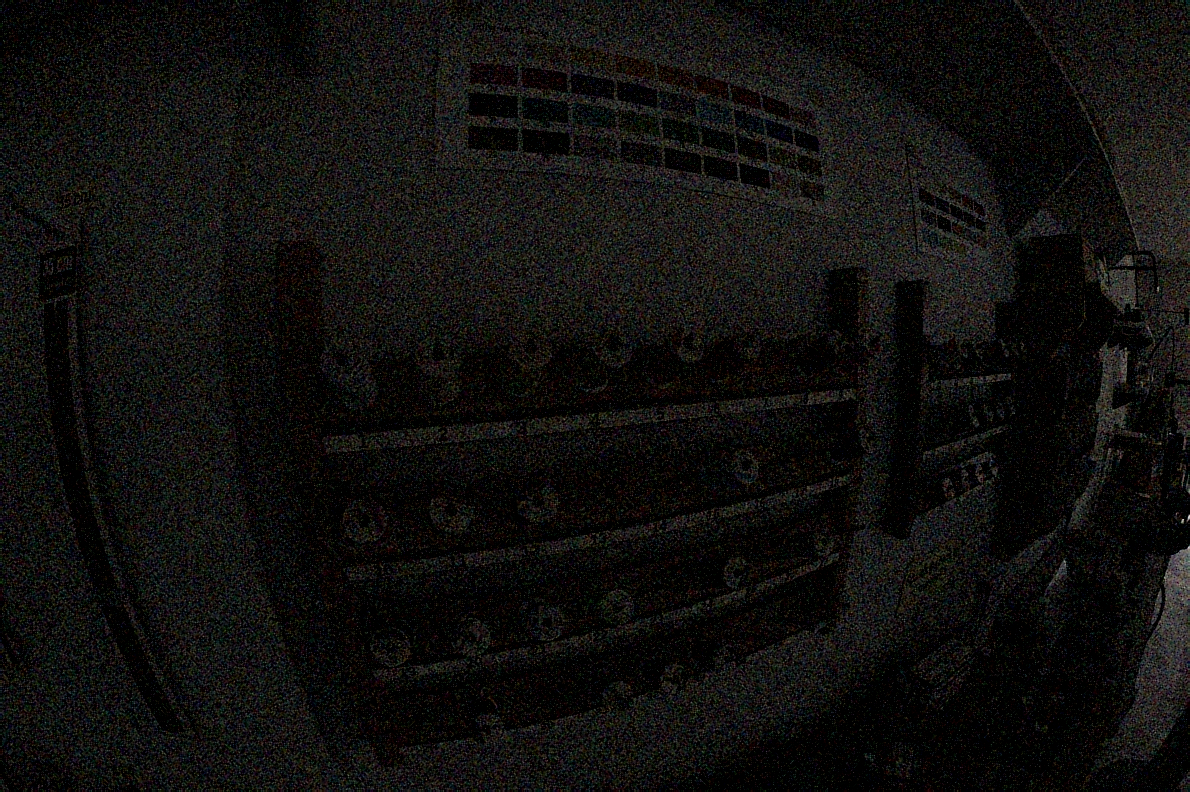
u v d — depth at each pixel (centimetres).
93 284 19.2
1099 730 27.6
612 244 33.8
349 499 27.8
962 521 61.8
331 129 25.6
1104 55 46.1
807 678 51.0
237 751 25.7
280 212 25.4
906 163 45.8
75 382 18.5
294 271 23.5
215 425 24.0
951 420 45.2
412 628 29.3
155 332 21.7
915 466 47.0
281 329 23.8
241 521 25.2
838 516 43.7
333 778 29.0
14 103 12.2
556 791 39.5
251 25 21.4
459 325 30.8
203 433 23.7
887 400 48.0
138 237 20.2
